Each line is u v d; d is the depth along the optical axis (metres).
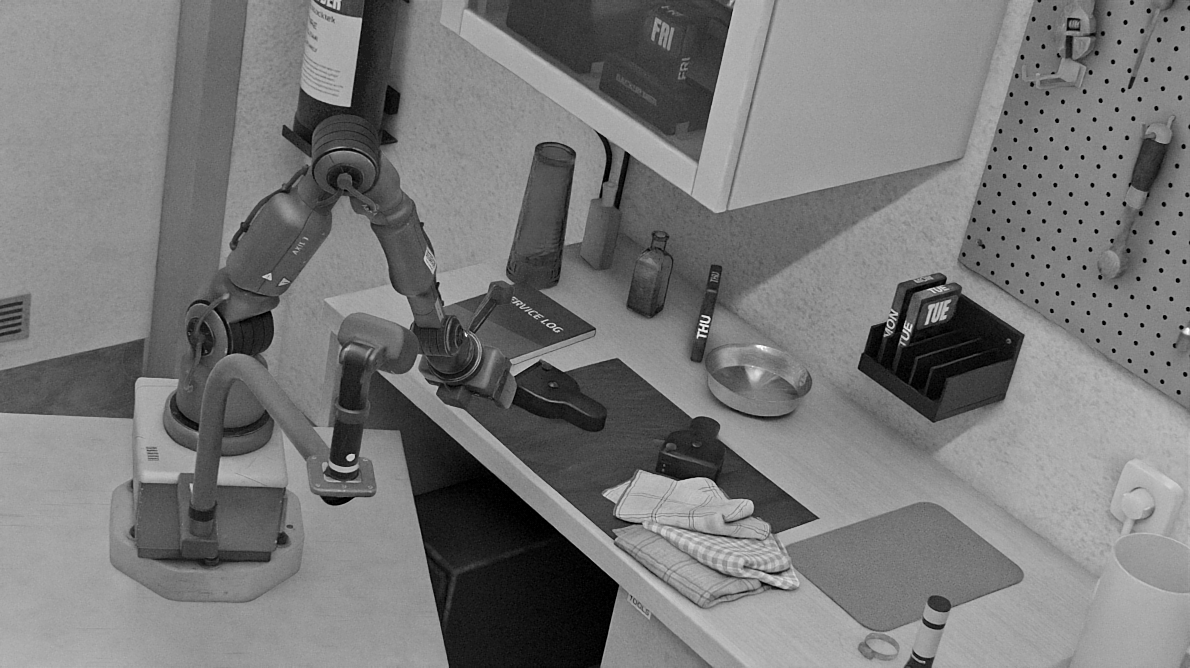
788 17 2.525
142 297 4.146
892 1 2.632
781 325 3.216
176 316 4.103
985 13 2.761
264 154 4.045
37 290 3.983
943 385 2.854
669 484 2.818
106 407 4.222
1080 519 2.858
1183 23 2.566
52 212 3.919
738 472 2.910
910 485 2.961
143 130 3.957
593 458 2.877
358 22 3.654
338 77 3.701
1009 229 2.825
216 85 3.885
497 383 2.712
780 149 2.635
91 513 2.763
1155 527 2.746
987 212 2.848
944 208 2.932
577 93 2.768
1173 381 2.676
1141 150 2.611
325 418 3.203
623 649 2.767
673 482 2.820
